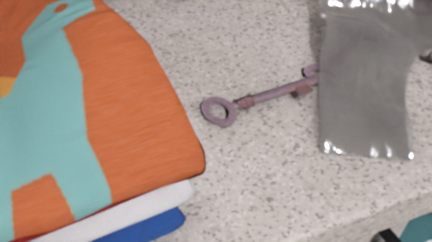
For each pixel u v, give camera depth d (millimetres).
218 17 516
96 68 296
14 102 288
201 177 394
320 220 375
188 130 299
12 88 295
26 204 260
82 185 266
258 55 484
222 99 438
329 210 381
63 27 313
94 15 314
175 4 525
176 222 354
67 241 323
